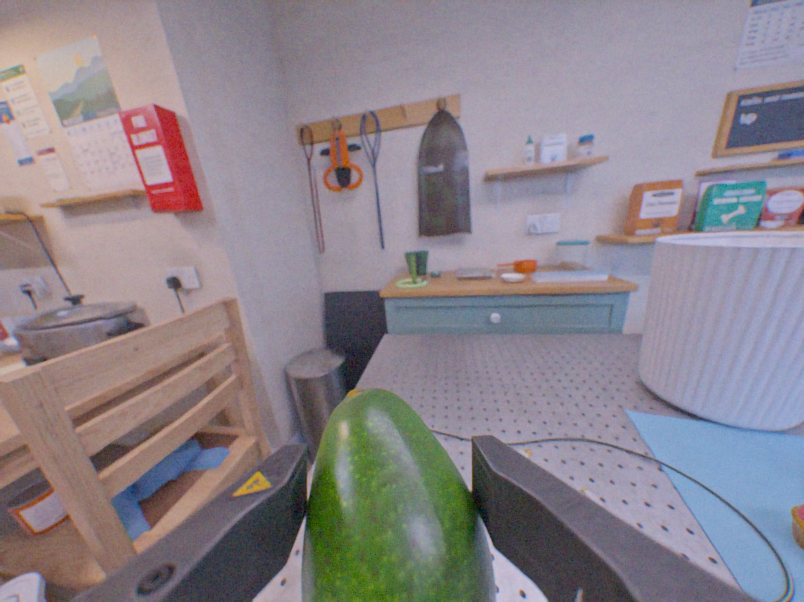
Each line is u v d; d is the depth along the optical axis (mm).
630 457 366
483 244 1246
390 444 89
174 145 771
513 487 72
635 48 923
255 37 1044
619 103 980
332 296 1404
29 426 357
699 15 865
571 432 417
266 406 1106
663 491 319
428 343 771
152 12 698
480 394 526
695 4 859
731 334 360
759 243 444
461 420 462
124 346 459
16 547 568
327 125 1204
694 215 982
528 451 379
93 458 1357
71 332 669
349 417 100
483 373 597
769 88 870
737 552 256
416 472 83
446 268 1320
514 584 249
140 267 1003
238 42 959
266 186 1092
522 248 1215
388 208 1285
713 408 399
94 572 513
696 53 895
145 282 1023
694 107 940
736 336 358
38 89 847
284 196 1208
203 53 822
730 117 913
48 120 877
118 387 672
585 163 945
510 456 84
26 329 661
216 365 663
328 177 1298
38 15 767
